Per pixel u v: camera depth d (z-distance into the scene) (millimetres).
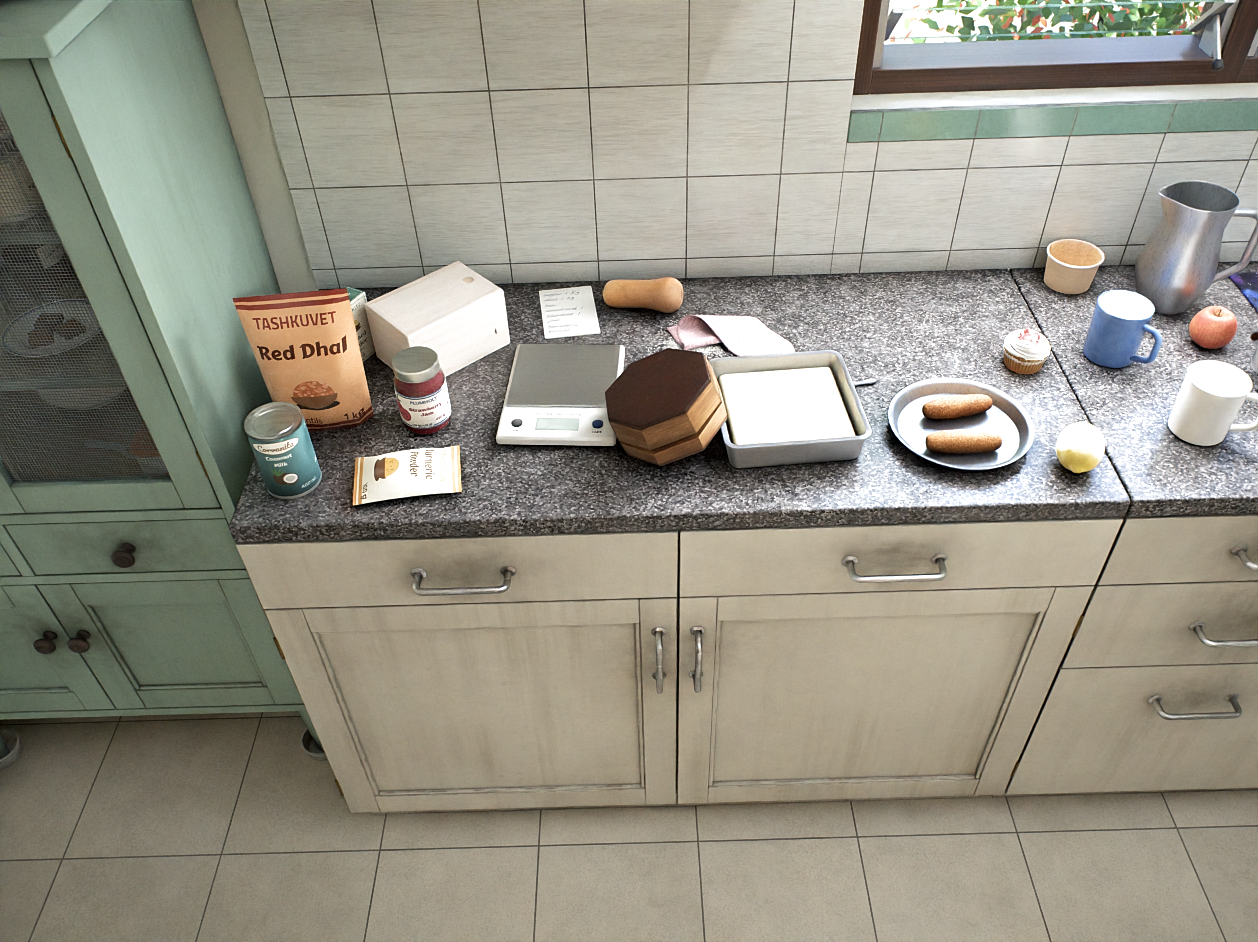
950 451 1399
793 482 1382
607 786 1821
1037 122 1575
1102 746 1751
